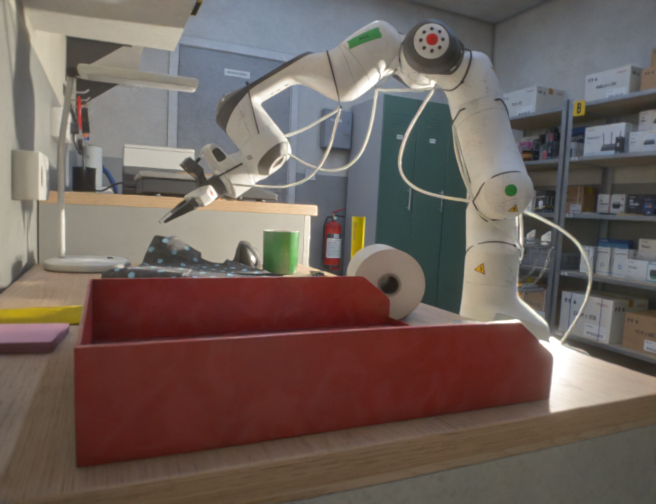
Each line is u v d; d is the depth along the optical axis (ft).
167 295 1.669
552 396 1.320
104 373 0.846
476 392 1.193
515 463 1.172
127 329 1.630
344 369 1.037
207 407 0.927
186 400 0.909
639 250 10.321
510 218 3.531
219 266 3.699
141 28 3.310
